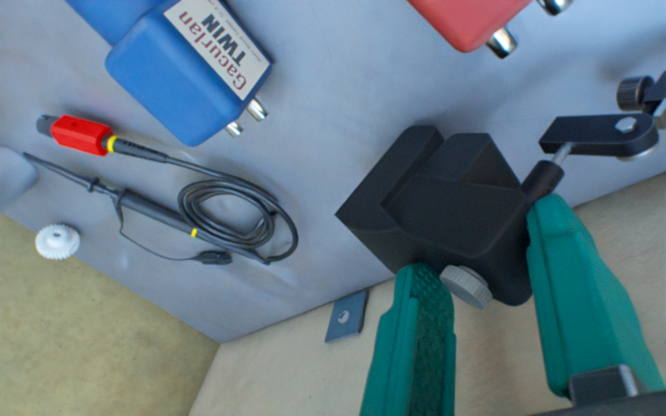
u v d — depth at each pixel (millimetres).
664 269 184
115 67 172
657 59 173
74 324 408
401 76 204
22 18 230
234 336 461
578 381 84
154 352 449
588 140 150
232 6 198
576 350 90
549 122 203
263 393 362
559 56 181
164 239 355
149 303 466
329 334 336
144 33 158
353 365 298
